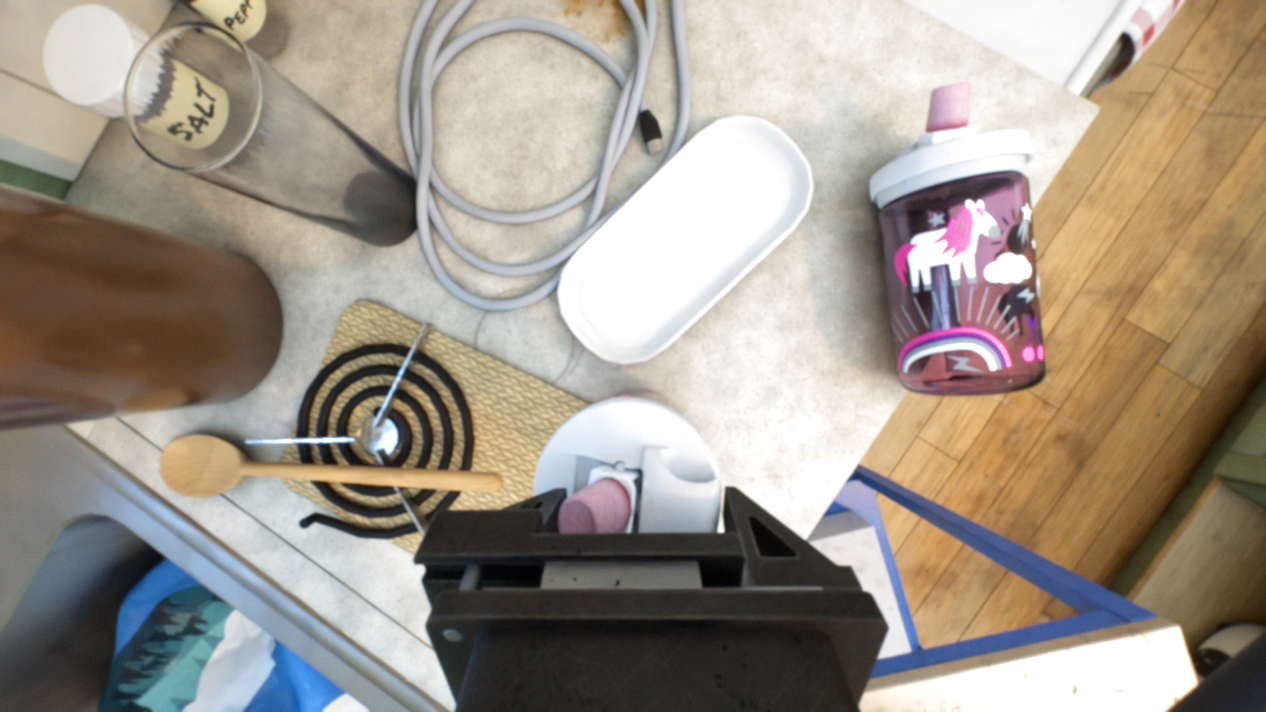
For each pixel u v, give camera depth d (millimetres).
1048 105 303
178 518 359
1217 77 1111
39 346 213
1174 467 1121
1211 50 1112
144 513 363
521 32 336
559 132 334
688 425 182
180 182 362
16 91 317
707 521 164
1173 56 1120
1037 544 1150
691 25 325
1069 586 482
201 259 302
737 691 90
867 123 314
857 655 105
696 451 181
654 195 321
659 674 94
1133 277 1129
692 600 104
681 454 181
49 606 404
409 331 340
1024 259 238
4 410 216
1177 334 1120
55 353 220
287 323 354
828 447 316
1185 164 1118
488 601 106
